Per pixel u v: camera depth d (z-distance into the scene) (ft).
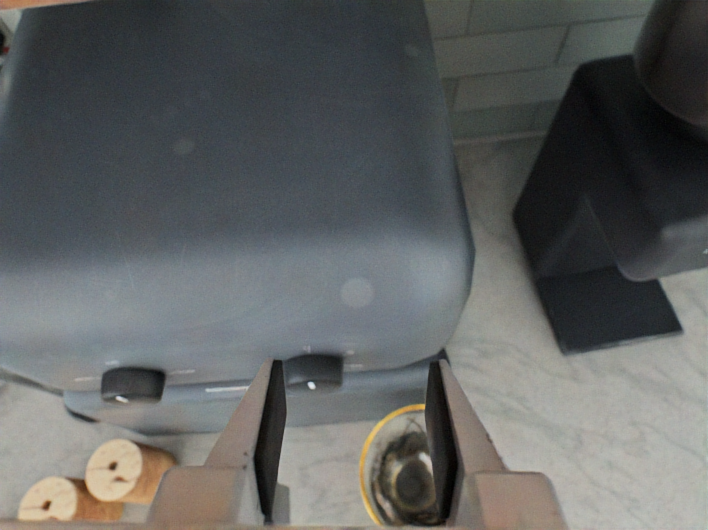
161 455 1.448
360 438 1.540
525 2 1.501
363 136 0.780
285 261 0.705
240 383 1.091
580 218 1.352
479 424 0.312
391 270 0.697
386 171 0.747
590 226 1.384
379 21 0.905
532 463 1.476
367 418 1.393
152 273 0.710
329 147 0.775
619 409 1.530
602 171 1.175
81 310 0.715
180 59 0.888
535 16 1.548
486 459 0.288
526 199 1.640
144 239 0.721
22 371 0.842
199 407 1.146
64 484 1.285
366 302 0.711
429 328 0.787
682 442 1.476
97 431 1.601
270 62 0.870
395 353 0.856
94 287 0.710
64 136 0.821
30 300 0.713
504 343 1.647
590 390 1.561
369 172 0.748
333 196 0.732
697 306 1.663
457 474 0.301
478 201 1.906
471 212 1.886
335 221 0.713
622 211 1.124
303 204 0.729
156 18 0.945
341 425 1.561
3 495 1.530
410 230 0.709
